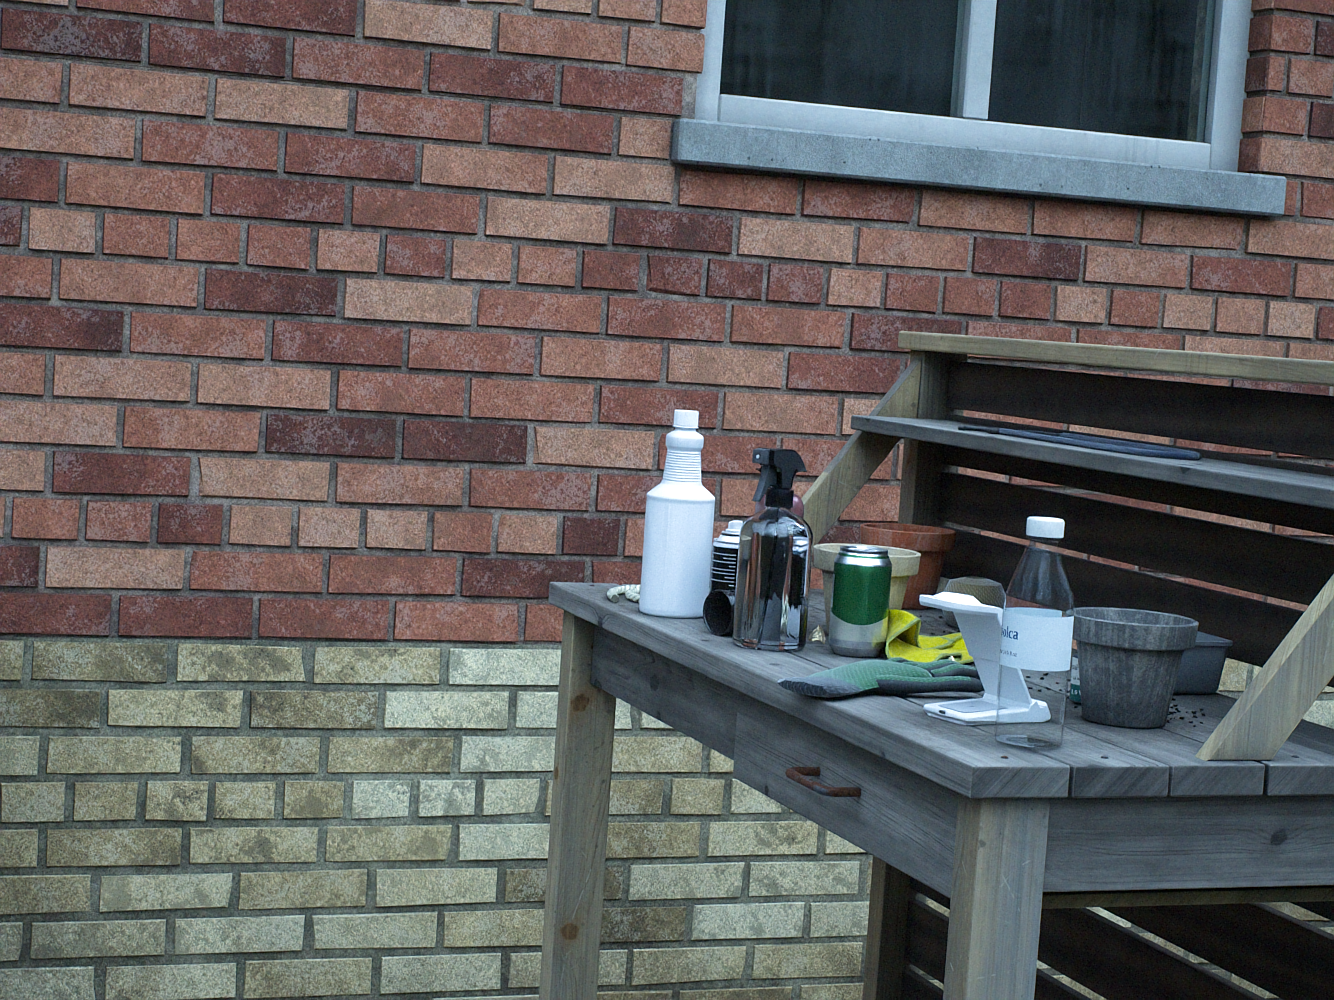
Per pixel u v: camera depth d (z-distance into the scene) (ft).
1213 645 8.475
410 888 13.142
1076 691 8.087
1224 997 8.758
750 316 13.501
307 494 12.737
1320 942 8.230
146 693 12.542
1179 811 7.171
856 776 7.798
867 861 14.103
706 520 9.688
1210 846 7.220
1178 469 8.303
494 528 13.131
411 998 13.218
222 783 12.734
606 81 13.084
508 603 13.198
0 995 12.436
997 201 13.965
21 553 12.255
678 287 13.342
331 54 12.553
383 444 12.849
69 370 12.250
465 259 12.906
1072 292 14.193
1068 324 14.228
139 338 12.358
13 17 11.992
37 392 12.205
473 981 13.320
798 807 8.229
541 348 13.116
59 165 12.153
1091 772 6.975
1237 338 14.637
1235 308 14.586
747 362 13.521
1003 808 6.933
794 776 7.940
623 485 13.339
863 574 8.848
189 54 12.304
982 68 14.100
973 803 6.950
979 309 13.992
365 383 12.784
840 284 13.673
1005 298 14.044
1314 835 7.346
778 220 13.512
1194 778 7.104
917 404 11.000
